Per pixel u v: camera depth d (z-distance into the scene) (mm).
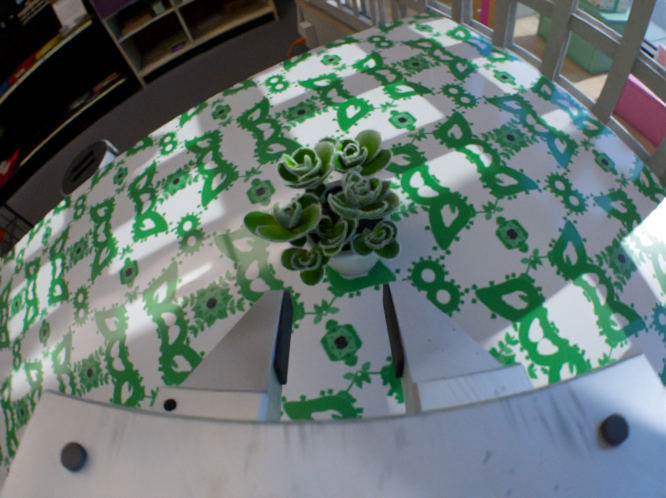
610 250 191
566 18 293
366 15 846
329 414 182
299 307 218
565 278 191
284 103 323
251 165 288
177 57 1933
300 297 221
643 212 196
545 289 191
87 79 1933
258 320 99
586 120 251
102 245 282
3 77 1407
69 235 303
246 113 327
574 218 209
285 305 105
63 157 1812
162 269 253
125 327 234
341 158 183
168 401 69
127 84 1821
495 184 235
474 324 192
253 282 233
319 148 188
